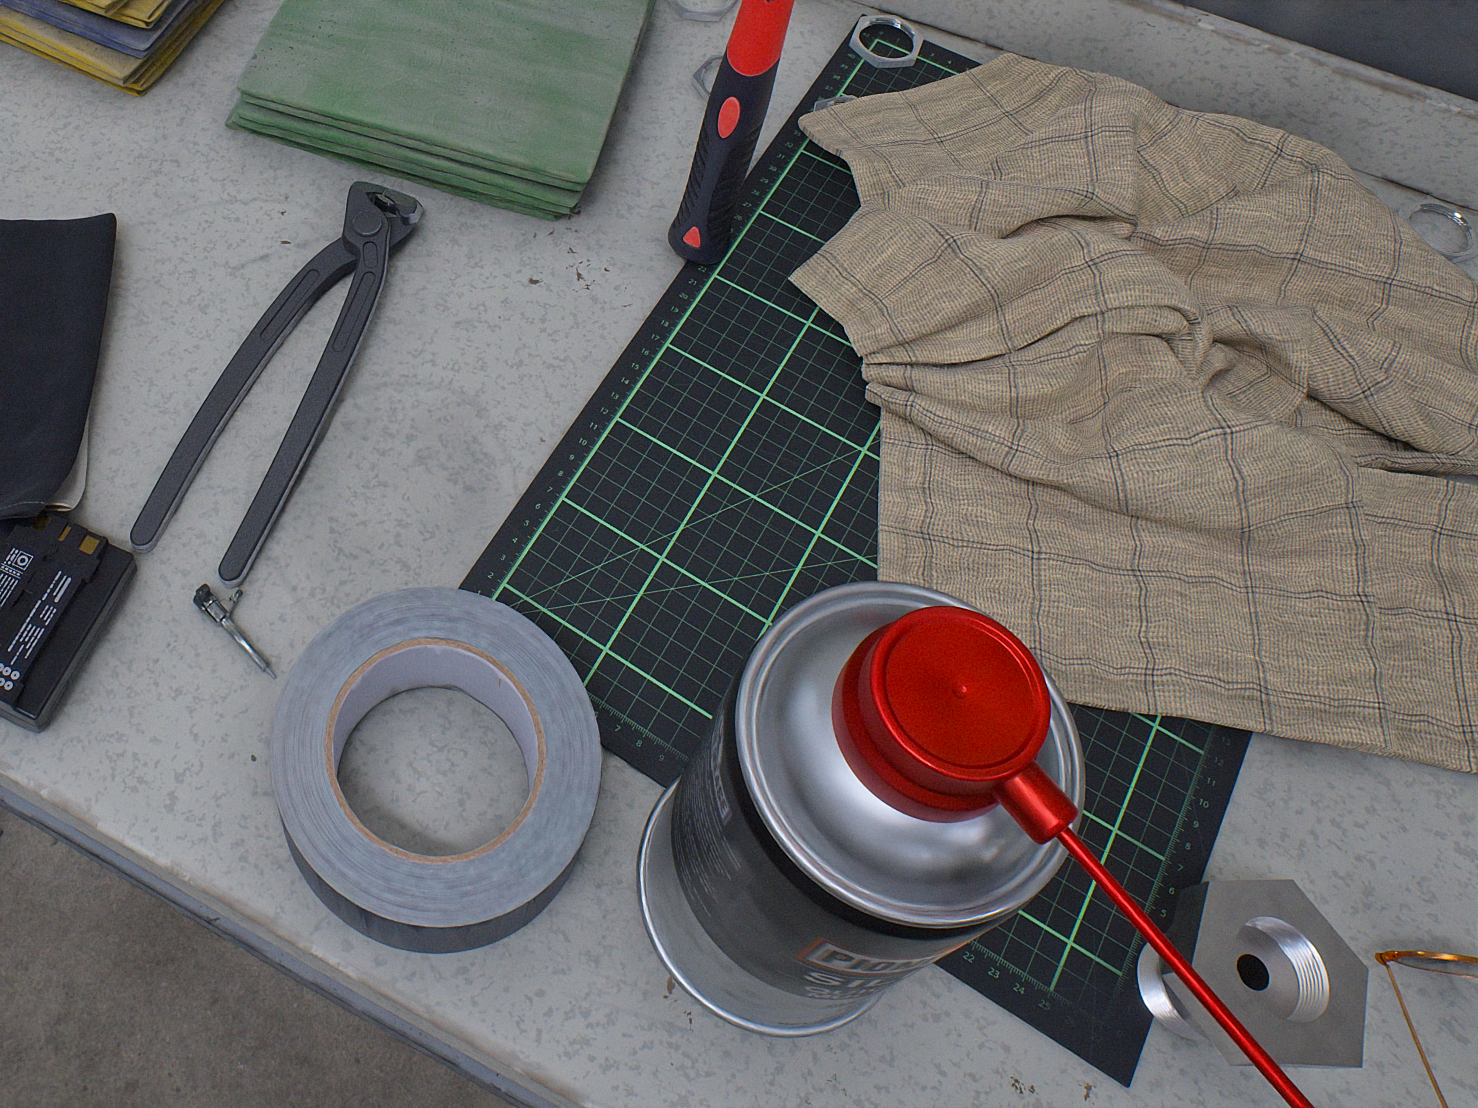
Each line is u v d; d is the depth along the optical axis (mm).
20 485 650
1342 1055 471
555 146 730
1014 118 784
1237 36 749
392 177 778
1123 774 579
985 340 675
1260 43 746
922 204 730
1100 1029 522
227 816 580
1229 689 587
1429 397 664
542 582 634
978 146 774
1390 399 648
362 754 593
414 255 746
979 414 642
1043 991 531
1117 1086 514
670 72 821
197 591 623
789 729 393
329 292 733
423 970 544
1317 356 661
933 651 368
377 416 689
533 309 724
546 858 519
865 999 486
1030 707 358
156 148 794
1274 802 572
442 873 518
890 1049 524
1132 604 615
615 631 620
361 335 693
